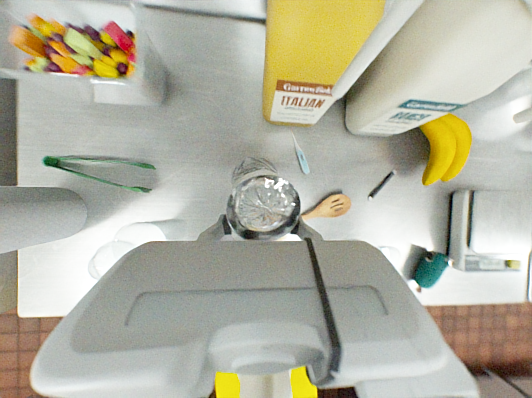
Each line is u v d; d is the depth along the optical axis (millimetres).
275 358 63
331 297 85
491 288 429
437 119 319
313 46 169
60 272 335
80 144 332
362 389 64
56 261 334
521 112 157
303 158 365
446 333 1450
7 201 235
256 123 363
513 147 424
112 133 337
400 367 62
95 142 334
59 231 296
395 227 400
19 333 1142
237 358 66
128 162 313
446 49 179
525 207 373
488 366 1499
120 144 339
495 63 176
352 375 60
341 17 149
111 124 336
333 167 381
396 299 84
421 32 199
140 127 341
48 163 315
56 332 60
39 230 266
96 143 335
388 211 397
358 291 89
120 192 341
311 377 78
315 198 380
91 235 338
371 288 91
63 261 335
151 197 347
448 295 418
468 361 1479
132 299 76
